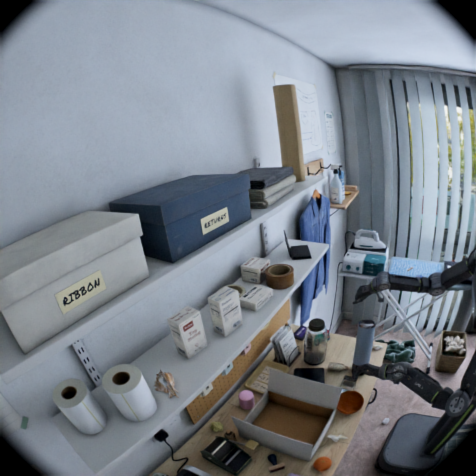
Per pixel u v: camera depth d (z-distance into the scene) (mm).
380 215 2147
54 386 485
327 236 1694
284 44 1216
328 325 2347
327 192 1868
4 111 353
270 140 1169
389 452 1045
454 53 936
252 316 823
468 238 1792
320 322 1171
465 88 1381
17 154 402
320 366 1194
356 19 851
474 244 1631
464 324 1848
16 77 350
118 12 496
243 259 1089
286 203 824
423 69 1443
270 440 770
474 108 1293
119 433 443
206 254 557
